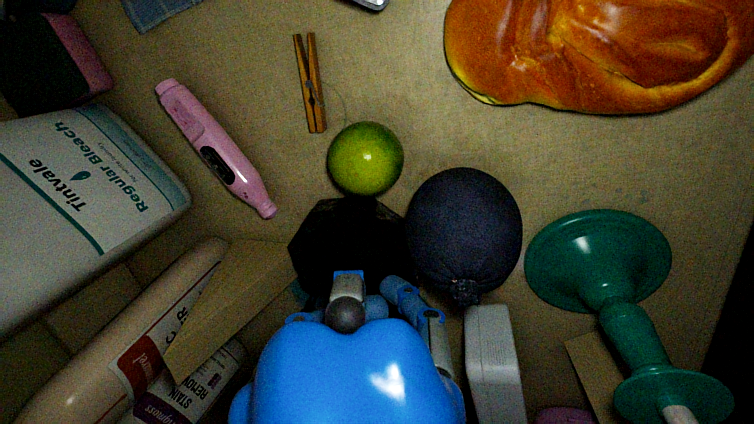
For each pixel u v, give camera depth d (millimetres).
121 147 297
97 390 231
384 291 246
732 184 217
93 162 272
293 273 333
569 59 170
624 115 214
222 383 410
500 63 181
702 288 255
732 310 1198
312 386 111
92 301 388
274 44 248
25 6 281
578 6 161
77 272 237
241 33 250
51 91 283
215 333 260
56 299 236
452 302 325
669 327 278
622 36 157
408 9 215
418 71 232
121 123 309
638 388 167
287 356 120
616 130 219
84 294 381
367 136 217
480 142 245
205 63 269
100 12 271
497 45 176
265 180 310
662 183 227
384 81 241
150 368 270
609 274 230
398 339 126
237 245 343
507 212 198
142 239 292
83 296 380
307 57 246
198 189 337
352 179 223
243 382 503
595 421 327
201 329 247
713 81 162
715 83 163
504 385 247
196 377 391
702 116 204
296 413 104
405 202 284
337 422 103
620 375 267
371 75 241
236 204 334
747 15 144
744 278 1134
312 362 118
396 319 136
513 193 257
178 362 235
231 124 291
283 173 302
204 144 272
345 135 224
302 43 240
